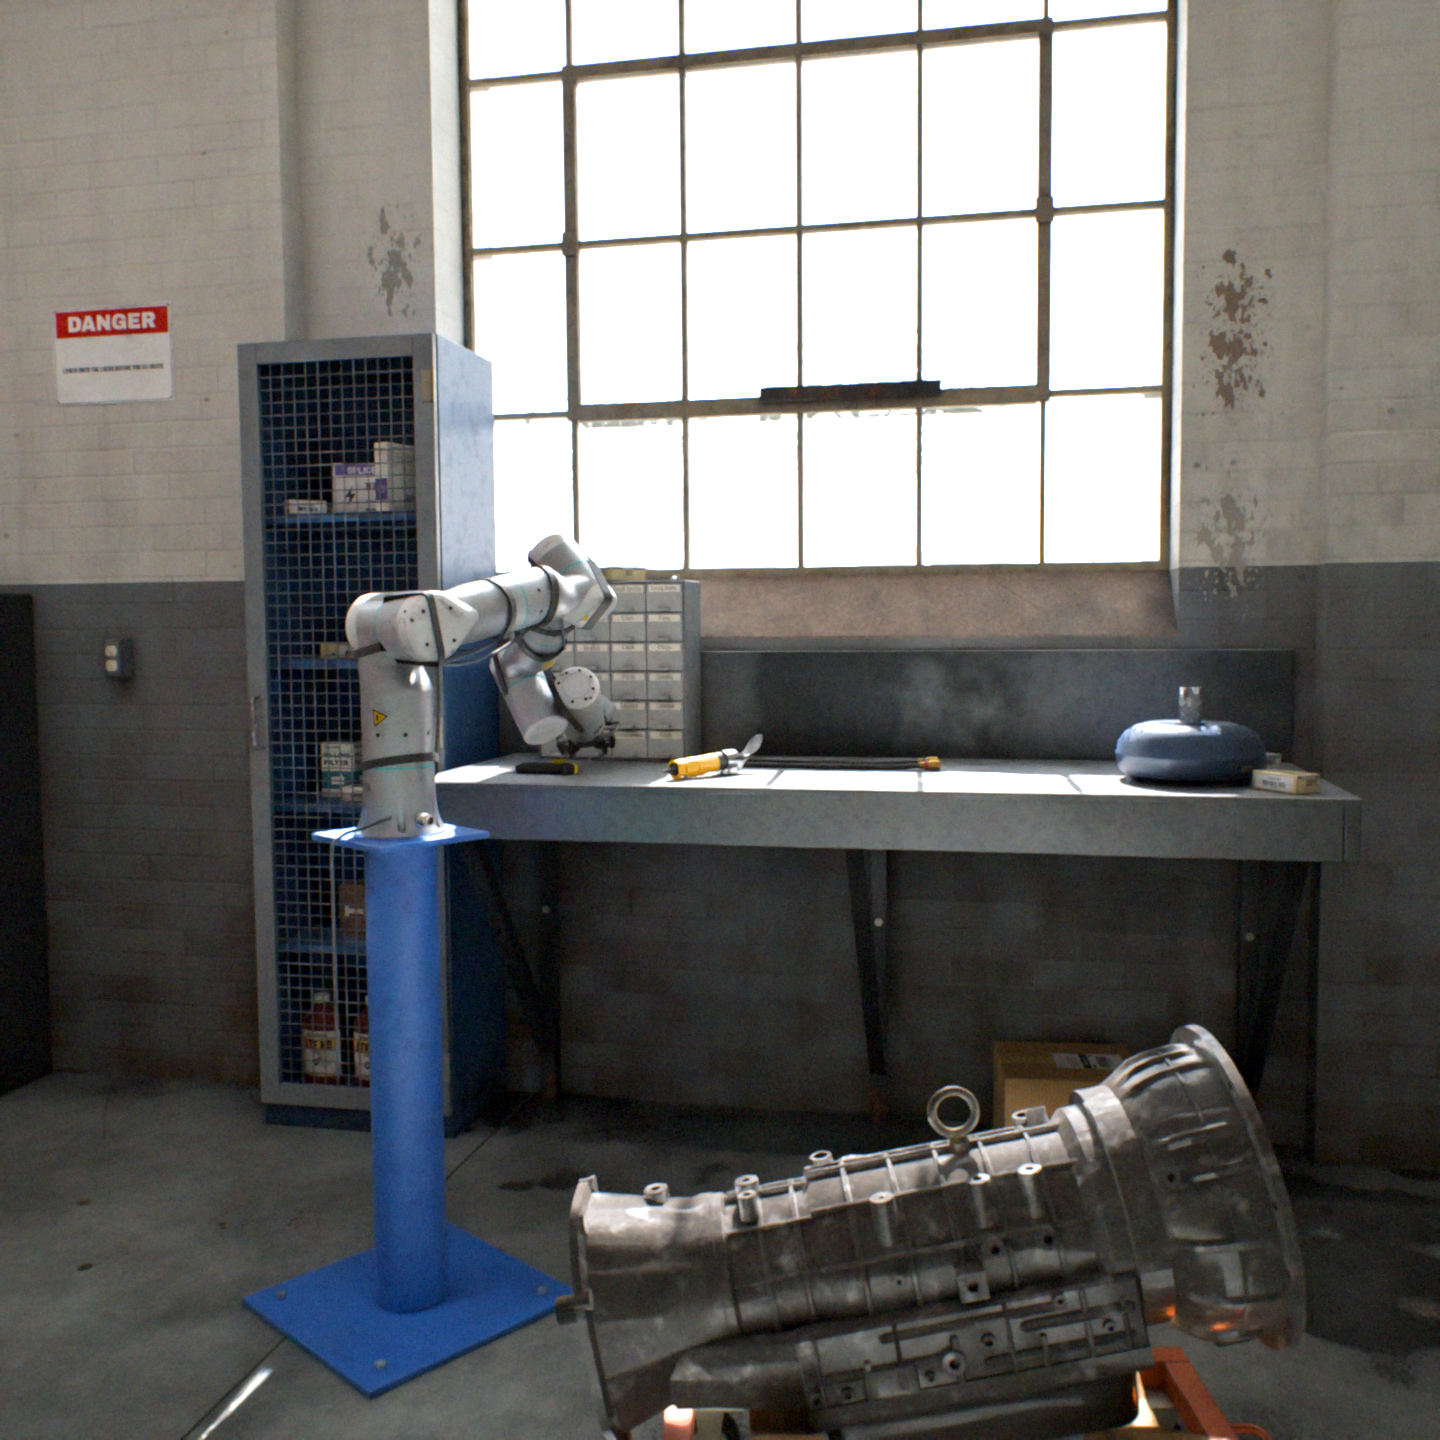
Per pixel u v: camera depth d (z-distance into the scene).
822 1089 3.346
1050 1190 1.638
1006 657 3.164
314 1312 2.364
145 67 3.438
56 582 3.594
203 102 3.410
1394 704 2.916
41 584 3.604
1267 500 3.035
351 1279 2.483
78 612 3.586
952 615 3.255
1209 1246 1.550
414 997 2.330
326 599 3.522
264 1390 2.145
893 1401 1.602
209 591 3.500
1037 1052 3.025
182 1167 3.037
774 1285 1.635
